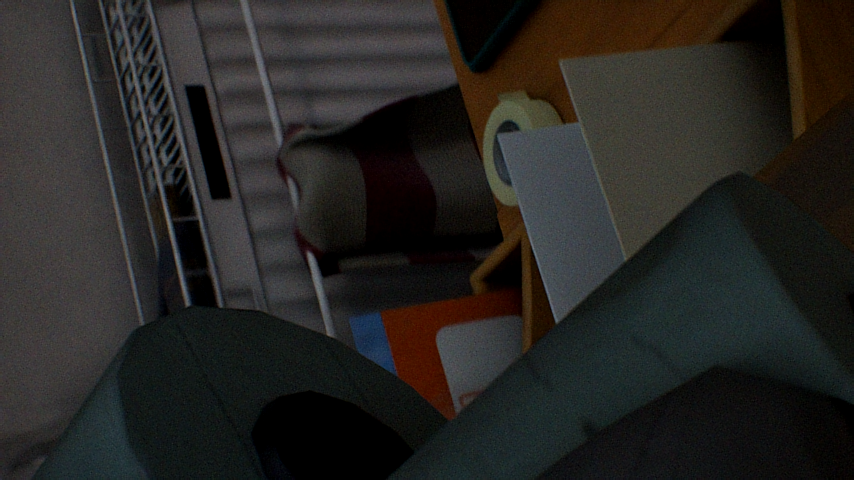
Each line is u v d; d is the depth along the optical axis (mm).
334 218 188
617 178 198
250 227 184
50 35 142
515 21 159
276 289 201
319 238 191
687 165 200
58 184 165
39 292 185
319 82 160
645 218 211
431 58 161
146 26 144
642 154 194
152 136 161
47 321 192
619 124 185
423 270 207
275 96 160
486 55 164
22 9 137
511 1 156
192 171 169
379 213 190
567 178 194
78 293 188
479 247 205
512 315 229
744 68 181
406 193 187
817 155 207
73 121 155
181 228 180
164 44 147
